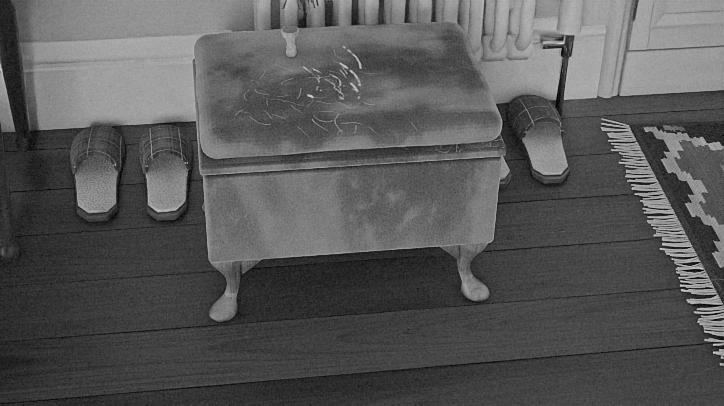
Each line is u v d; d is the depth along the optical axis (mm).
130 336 1826
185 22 2219
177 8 2201
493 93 2373
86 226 2042
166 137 2158
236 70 1791
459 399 1734
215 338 1826
